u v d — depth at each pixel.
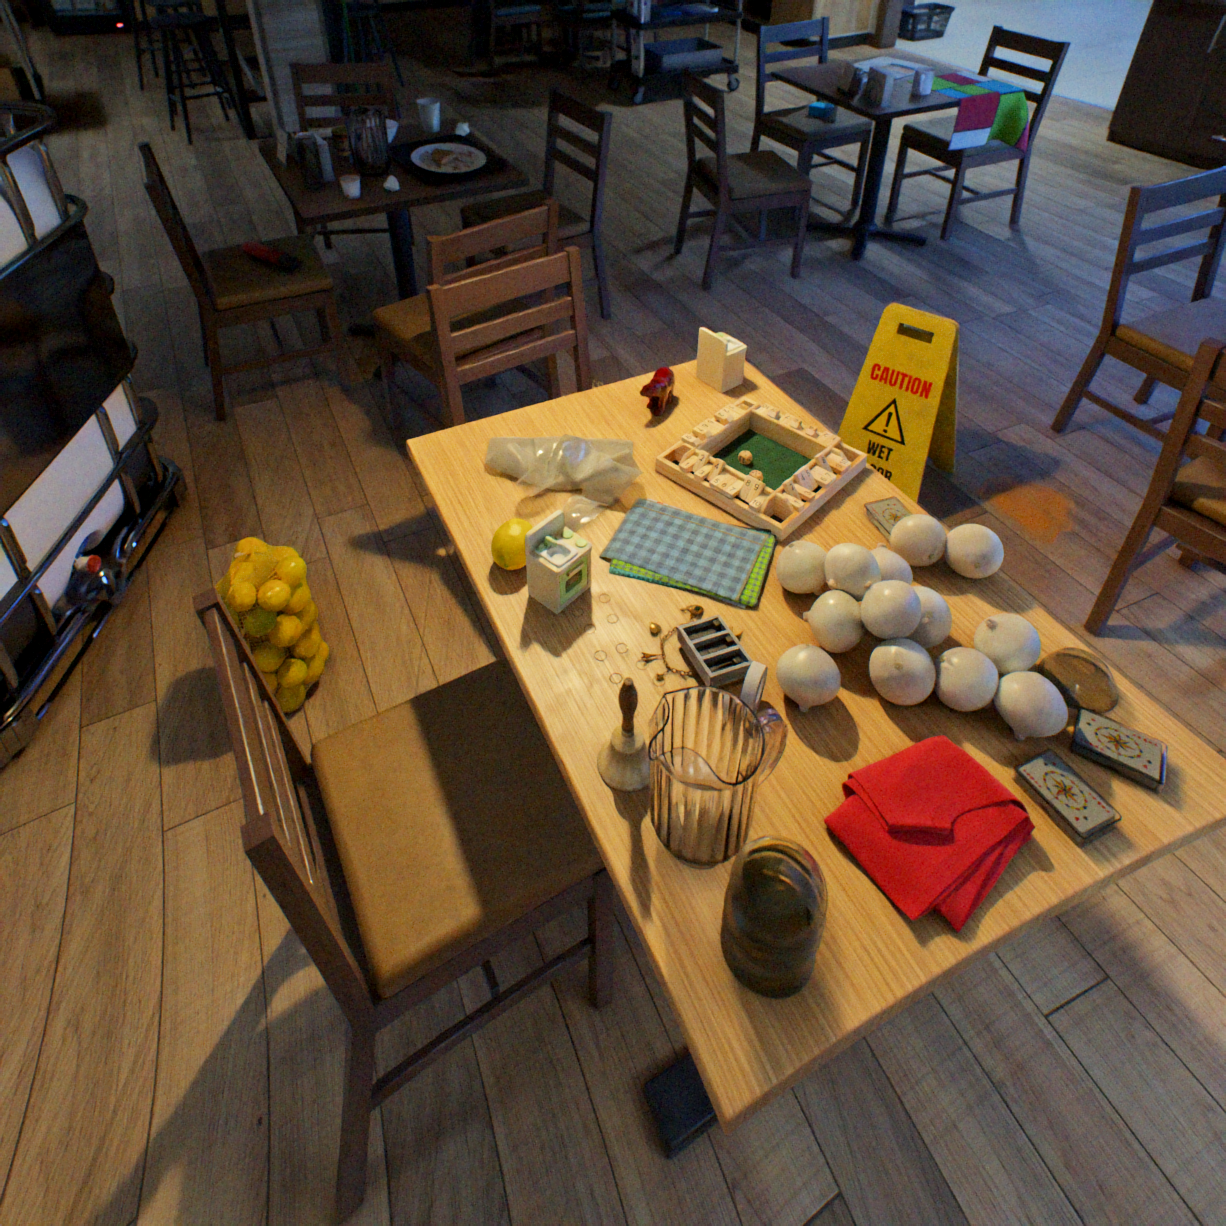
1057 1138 1.574
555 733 1.258
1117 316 2.804
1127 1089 1.629
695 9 6.473
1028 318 3.762
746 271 4.157
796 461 1.755
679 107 6.332
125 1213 1.532
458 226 4.614
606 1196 1.490
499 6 6.970
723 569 1.501
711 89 3.599
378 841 1.437
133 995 1.720
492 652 2.317
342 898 1.418
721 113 3.580
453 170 3.081
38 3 8.316
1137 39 7.651
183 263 2.867
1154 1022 1.700
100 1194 1.550
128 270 4.187
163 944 1.779
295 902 1.103
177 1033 1.670
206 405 3.266
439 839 1.438
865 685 1.324
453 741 1.581
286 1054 1.632
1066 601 2.463
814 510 1.634
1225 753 2.110
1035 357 3.505
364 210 2.868
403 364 3.491
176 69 5.487
